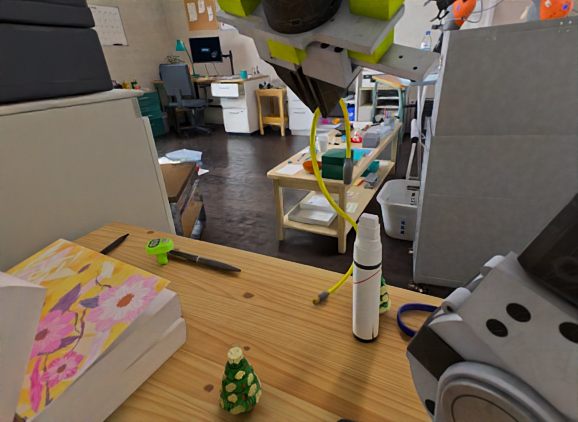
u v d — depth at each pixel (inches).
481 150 50.53
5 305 9.80
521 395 5.04
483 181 52.19
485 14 146.72
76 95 25.58
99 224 26.70
